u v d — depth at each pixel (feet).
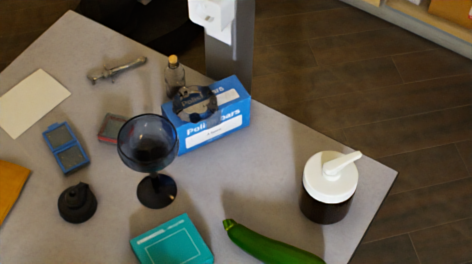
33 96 4.002
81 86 4.072
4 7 8.533
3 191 3.556
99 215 3.519
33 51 4.252
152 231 3.375
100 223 3.490
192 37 7.946
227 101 3.663
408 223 6.668
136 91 4.055
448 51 8.191
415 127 7.430
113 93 4.042
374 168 3.745
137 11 7.695
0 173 3.623
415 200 6.838
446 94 7.747
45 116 3.922
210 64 4.086
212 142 3.832
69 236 3.435
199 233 3.471
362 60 8.043
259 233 3.479
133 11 7.694
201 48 8.100
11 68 4.158
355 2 8.577
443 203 6.819
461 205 6.806
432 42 8.279
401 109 7.586
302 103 7.603
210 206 3.573
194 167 3.724
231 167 3.730
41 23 8.343
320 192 3.278
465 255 6.446
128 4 7.248
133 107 3.977
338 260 3.390
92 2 6.990
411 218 6.705
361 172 3.727
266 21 8.418
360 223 3.526
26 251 3.371
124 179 3.664
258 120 3.937
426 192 6.900
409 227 6.640
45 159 3.731
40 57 4.220
